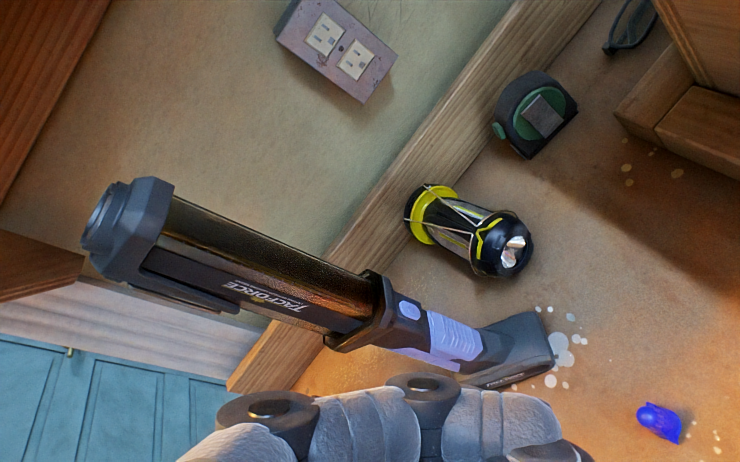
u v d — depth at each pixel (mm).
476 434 112
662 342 337
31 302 485
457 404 116
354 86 467
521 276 450
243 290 263
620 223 398
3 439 1292
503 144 545
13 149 406
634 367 344
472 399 117
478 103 530
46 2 364
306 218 579
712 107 343
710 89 356
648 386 332
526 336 391
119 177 471
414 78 537
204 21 429
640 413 294
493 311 457
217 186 515
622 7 464
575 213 435
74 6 372
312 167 546
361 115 536
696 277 338
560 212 447
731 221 337
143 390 1717
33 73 384
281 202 555
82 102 426
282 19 442
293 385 655
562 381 378
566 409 367
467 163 568
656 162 397
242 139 498
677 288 345
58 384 1524
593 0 517
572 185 450
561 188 458
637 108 389
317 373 625
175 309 559
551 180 471
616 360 355
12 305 481
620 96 452
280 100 492
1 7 356
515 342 393
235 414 101
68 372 1582
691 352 321
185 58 439
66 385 1539
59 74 391
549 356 378
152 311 544
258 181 530
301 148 529
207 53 444
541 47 523
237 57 455
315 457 99
